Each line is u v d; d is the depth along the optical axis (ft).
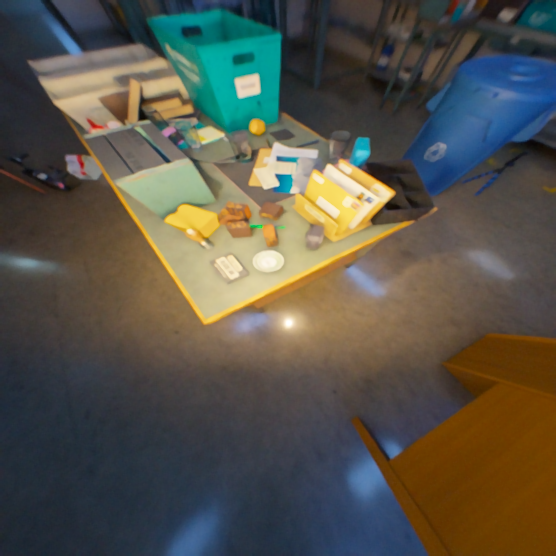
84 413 3.311
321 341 3.852
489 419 2.203
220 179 2.311
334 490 2.898
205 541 2.668
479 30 5.602
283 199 2.156
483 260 4.707
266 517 2.771
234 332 3.924
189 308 4.144
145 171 1.523
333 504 2.832
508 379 2.603
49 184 5.426
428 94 7.468
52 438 3.160
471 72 3.239
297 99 8.269
